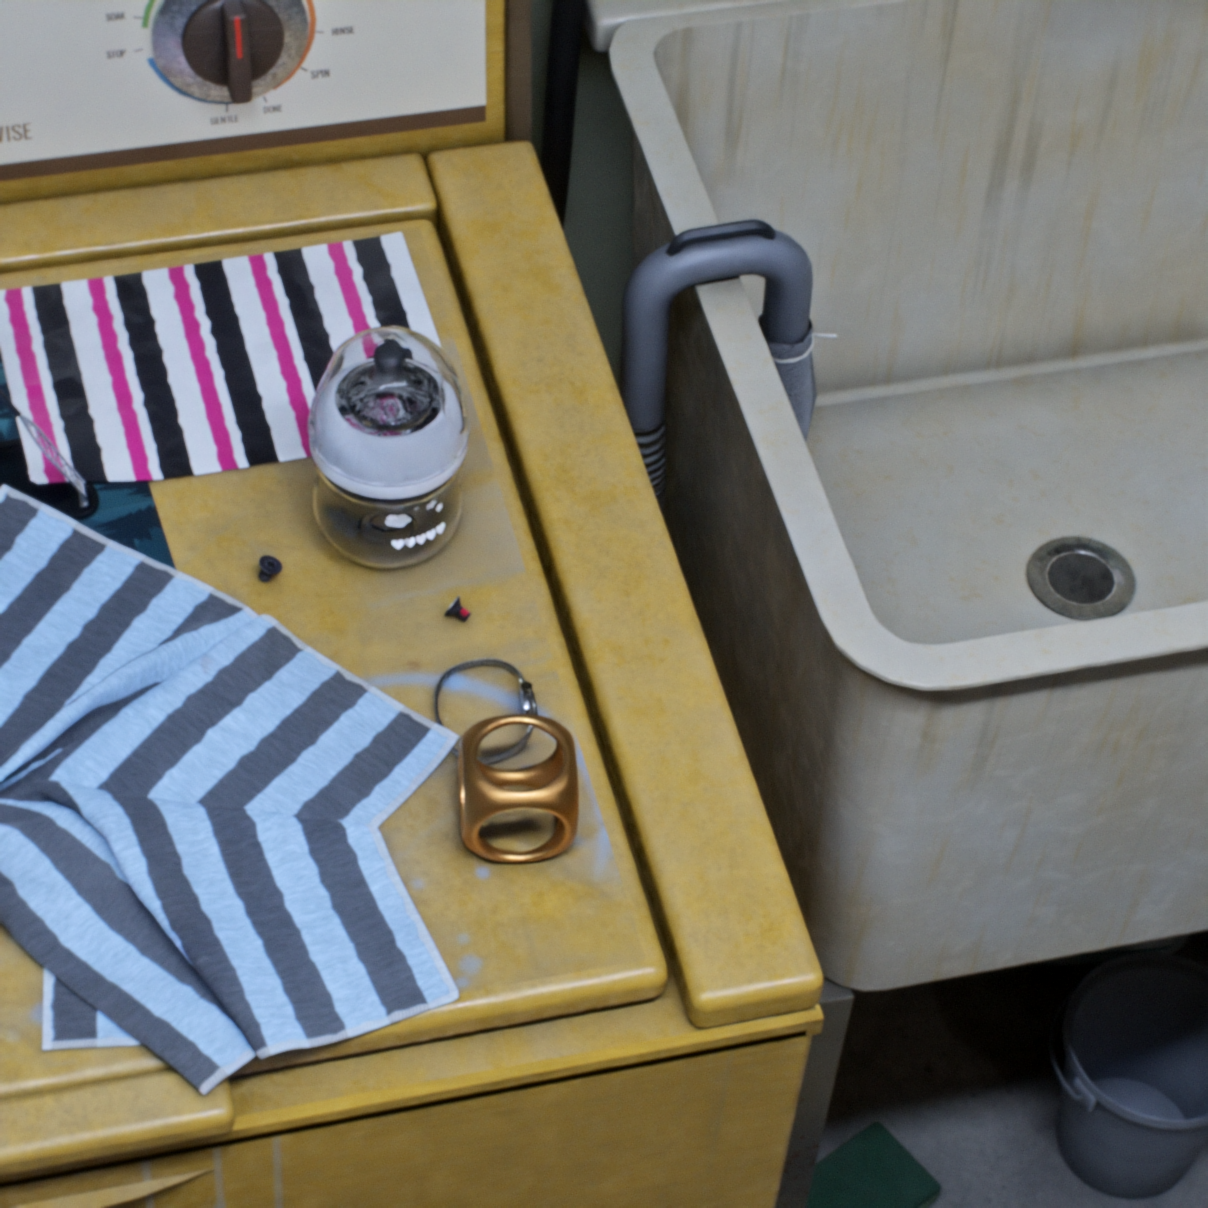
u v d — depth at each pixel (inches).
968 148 76.88
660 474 71.18
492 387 61.27
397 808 53.93
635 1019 52.64
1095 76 76.18
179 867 52.13
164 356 60.39
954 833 65.70
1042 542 79.40
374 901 52.60
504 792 51.88
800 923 53.06
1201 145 78.86
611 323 84.58
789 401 69.45
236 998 50.55
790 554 64.75
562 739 52.66
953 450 81.26
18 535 57.12
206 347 60.61
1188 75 76.95
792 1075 54.35
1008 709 62.12
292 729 54.76
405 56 63.45
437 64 63.76
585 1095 53.05
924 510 79.85
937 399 82.40
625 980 52.06
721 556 71.72
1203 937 97.33
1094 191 79.09
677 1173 56.11
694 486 73.26
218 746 54.19
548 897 52.94
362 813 53.75
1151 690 62.92
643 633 56.87
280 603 56.69
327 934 52.07
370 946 52.02
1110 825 67.14
